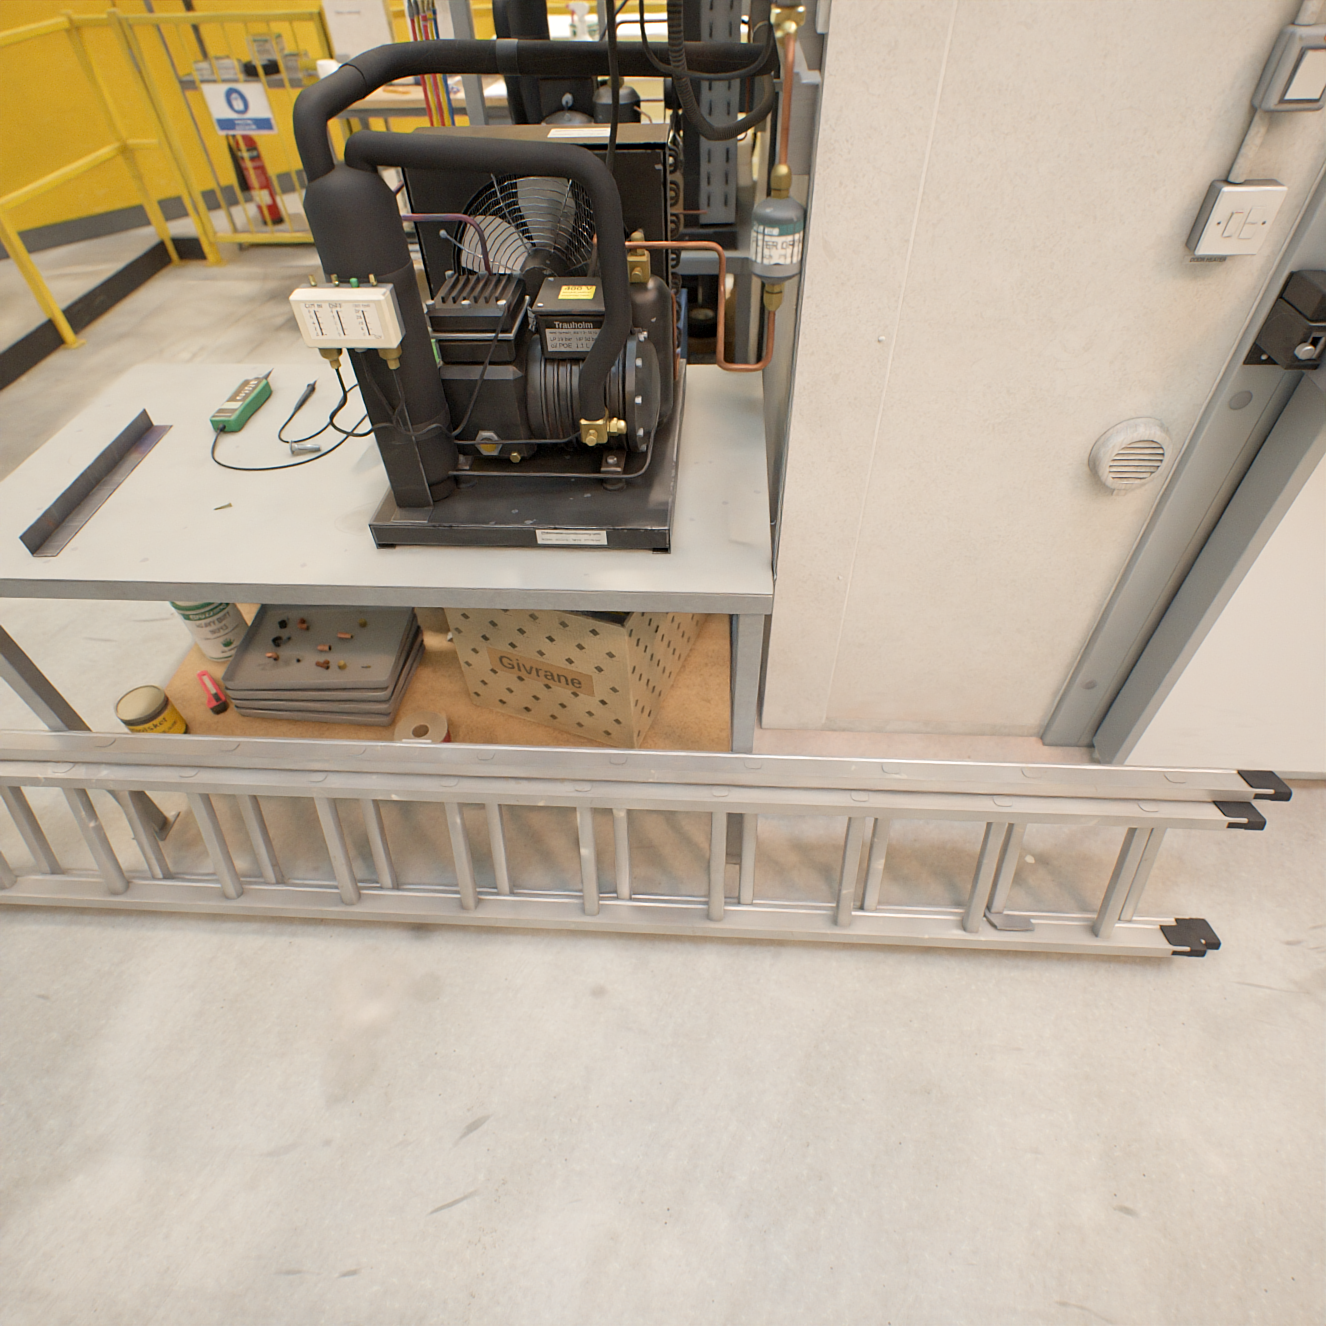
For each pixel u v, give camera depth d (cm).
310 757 148.3
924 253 118.7
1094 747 194.4
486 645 160.8
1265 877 169.3
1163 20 98.0
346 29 342.6
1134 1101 140.3
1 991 159.2
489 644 160.1
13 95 422.6
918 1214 129.6
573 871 174.6
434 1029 151.9
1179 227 114.2
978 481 146.1
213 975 160.4
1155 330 124.8
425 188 130.9
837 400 136.1
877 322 126.2
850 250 118.8
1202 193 111.0
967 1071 144.4
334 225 97.7
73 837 184.0
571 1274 125.4
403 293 106.1
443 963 160.9
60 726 156.1
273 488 142.2
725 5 178.5
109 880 163.2
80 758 151.6
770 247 87.7
